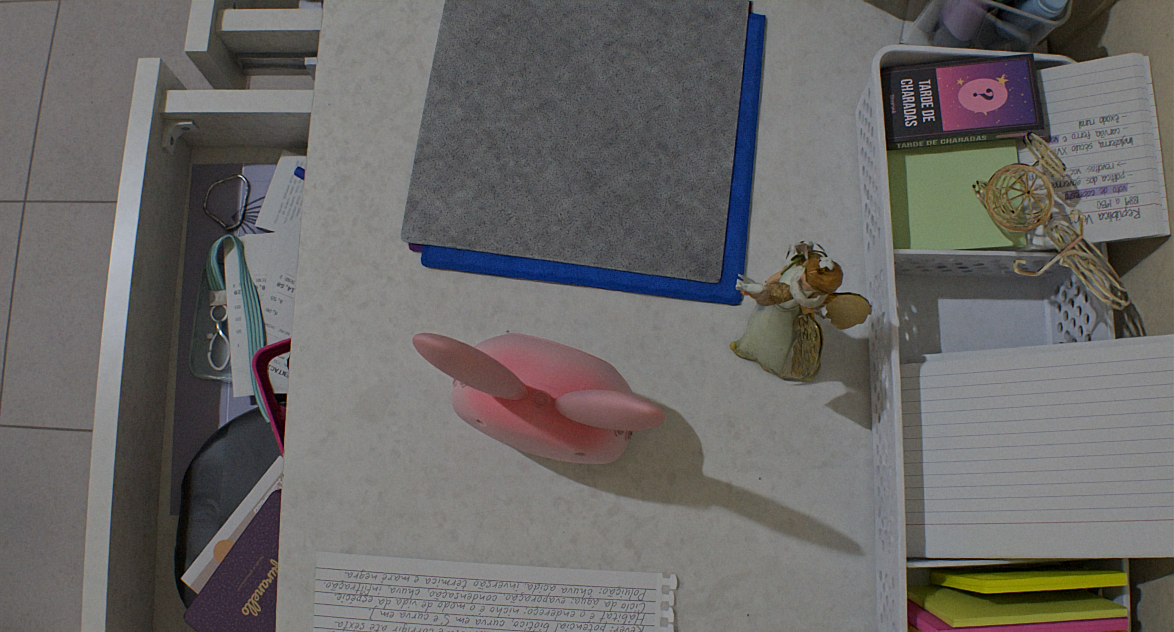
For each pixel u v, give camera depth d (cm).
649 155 57.9
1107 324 51.2
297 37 63.7
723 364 56.4
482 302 56.5
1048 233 47.1
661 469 55.2
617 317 56.6
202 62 62.9
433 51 59.1
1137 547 45.1
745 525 54.8
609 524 54.6
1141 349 46.5
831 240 57.9
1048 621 46.6
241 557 56.0
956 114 52.9
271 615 55.8
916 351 56.5
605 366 49.3
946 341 56.6
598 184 57.4
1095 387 47.5
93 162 135.4
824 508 55.1
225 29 62.5
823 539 54.8
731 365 56.4
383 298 56.4
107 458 56.5
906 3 60.9
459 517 54.3
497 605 53.5
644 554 54.3
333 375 55.5
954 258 53.2
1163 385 45.6
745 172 58.1
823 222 58.0
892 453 50.9
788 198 58.2
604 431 48.0
